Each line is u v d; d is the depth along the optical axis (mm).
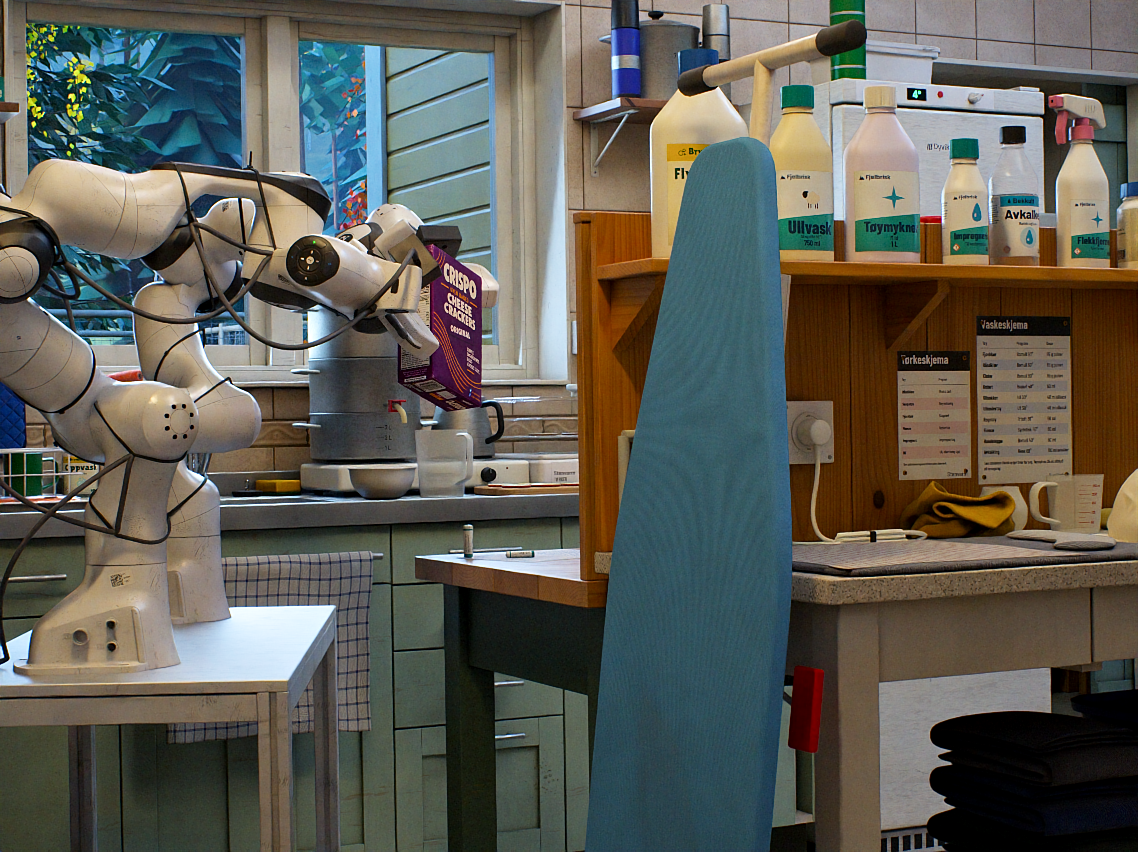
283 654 2925
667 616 2366
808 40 2288
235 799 4200
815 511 2810
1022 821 2589
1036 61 5861
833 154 4827
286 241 2783
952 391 2911
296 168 5109
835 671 2241
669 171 2586
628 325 2628
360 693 4230
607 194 5249
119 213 2631
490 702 3198
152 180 2678
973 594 2275
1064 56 5906
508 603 3044
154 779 4125
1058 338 2995
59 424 2770
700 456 2335
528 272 5335
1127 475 3055
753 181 2290
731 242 2320
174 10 4945
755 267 2268
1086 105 2916
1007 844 2639
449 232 3245
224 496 4765
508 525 4472
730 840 2196
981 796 2682
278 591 4145
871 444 2851
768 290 2253
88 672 2732
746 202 2299
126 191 2642
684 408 2378
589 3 5226
